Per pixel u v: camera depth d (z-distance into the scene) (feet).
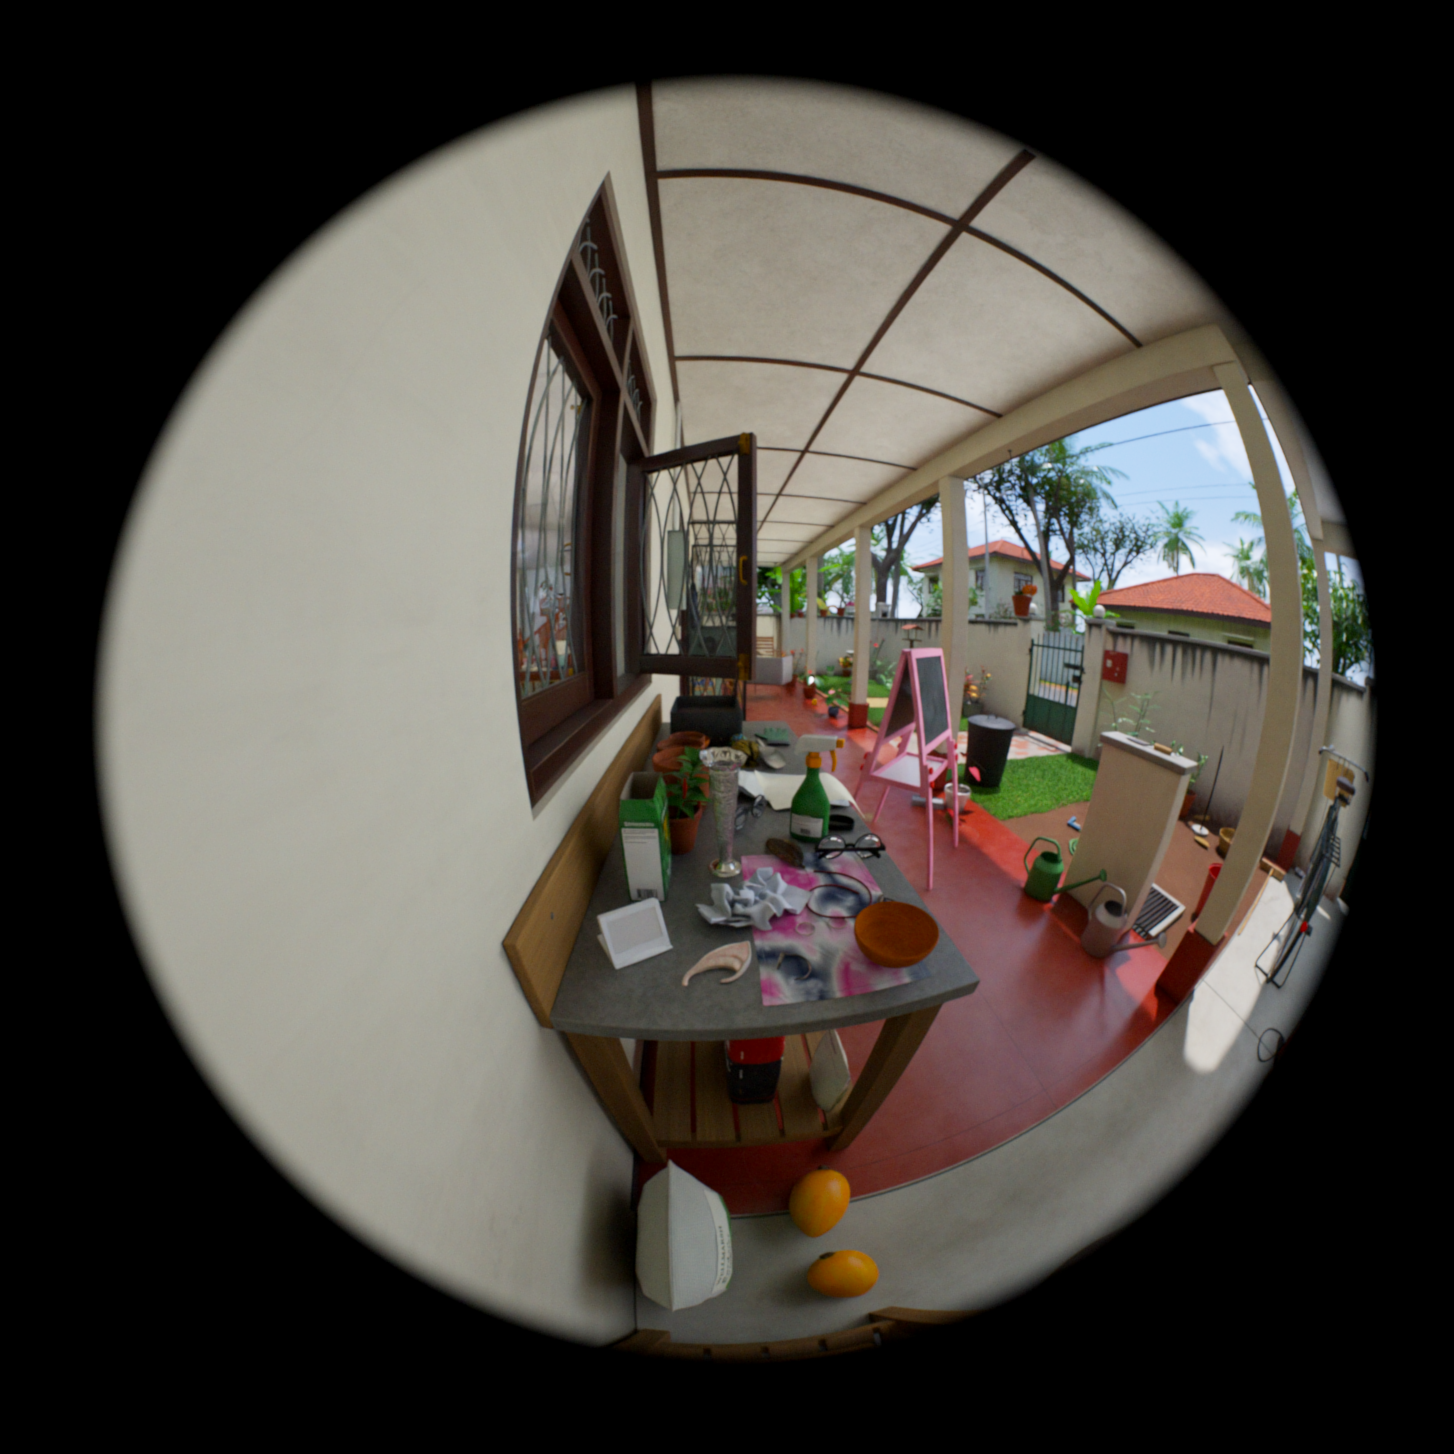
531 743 2.011
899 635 28.399
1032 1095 1.885
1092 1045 2.092
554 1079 1.152
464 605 0.990
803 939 1.717
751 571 3.994
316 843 0.422
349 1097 0.227
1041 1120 1.540
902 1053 1.495
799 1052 2.577
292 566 0.348
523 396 1.068
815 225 1.852
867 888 2.070
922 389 5.203
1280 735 1.168
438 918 0.776
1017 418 4.949
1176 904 3.337
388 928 0.576
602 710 2.899
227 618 0.217
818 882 2.174
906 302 2.977
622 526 4.803
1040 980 3.376
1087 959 3.385
